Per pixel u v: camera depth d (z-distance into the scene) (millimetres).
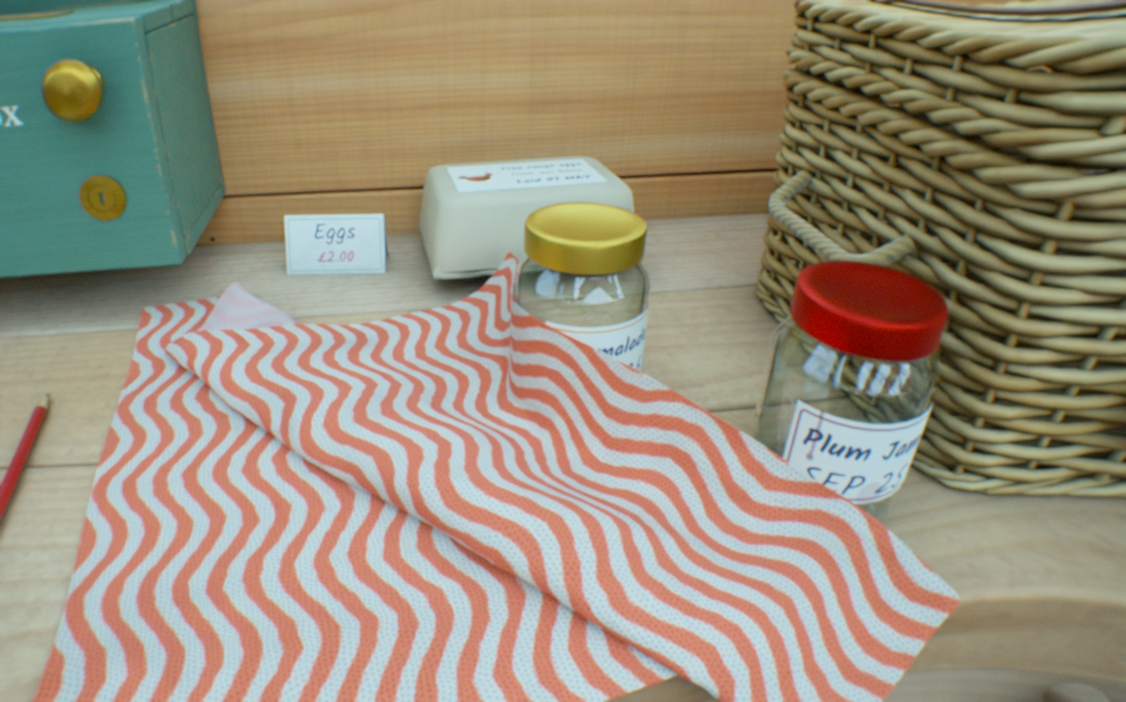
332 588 270
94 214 412
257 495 315
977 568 270
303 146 561
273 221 586
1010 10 322
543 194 479
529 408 361
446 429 330
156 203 416
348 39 529
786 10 563
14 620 251
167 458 338
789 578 265
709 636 239
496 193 478
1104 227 242
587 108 579
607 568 257
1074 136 235
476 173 518
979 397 365
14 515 300
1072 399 277
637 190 619
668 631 239
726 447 302
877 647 247
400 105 557
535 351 344
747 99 594
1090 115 234
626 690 232
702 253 559
